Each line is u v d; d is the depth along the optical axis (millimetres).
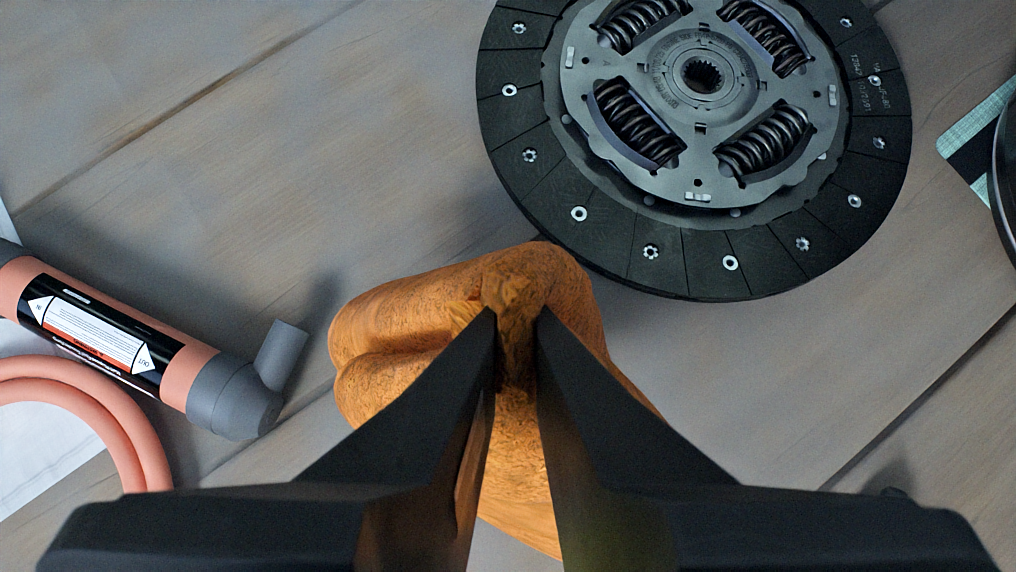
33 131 395
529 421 130
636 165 368
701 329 367
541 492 159
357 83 406
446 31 417
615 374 162
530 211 365
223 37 414
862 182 374
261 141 394
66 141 393
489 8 422
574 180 371
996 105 408
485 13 421
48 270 336
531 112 382
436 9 422
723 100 378
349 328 251
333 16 419
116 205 382
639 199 373
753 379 359
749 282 356
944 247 383
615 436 82
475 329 113
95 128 396
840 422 354
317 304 367
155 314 364
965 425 354
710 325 367
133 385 324
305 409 352
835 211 368
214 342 360
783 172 368
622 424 84
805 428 352
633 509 61
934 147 401
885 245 382
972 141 400
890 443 351
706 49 388
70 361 332
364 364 198
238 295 368
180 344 324
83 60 409
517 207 385
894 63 397
